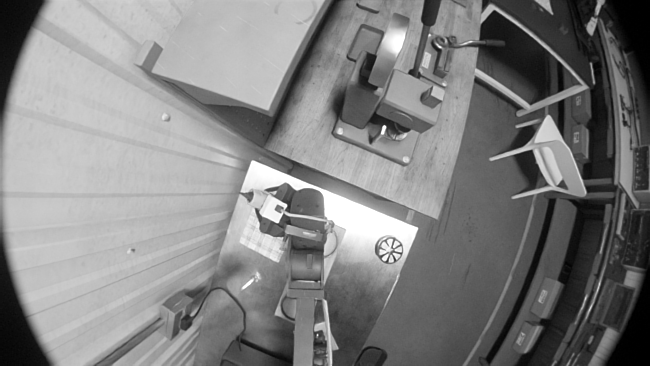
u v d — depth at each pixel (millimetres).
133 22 192
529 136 1683
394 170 773
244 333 744
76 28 108
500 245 1635
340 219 765
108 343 253
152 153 340
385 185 770
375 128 730
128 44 189
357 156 776
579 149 1344
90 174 210
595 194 1018
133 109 262
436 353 1588
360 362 1589
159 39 252
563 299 1378
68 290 175
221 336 743
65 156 163
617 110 807
